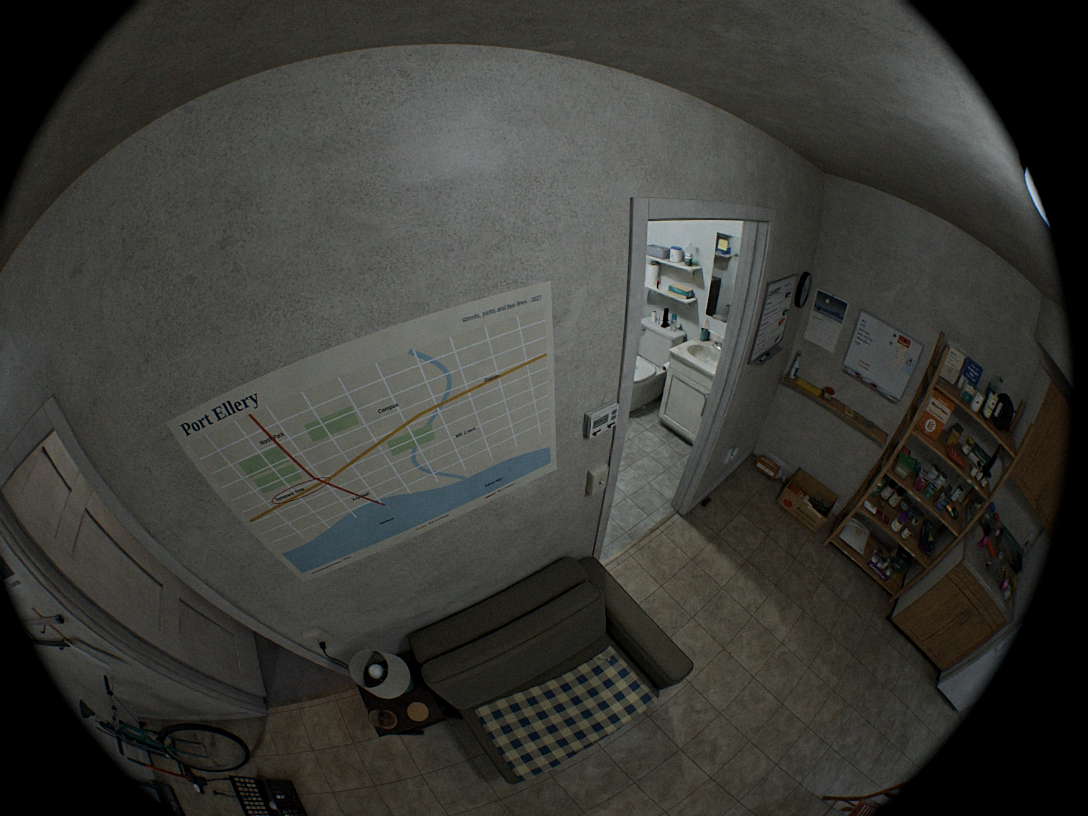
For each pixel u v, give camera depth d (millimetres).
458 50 373
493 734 938
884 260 1169
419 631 1129
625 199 704
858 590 1354
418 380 666
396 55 335
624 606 1289
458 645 1080
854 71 155
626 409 1089
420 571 977
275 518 618
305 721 1075
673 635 1564
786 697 996
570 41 375
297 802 531
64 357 197
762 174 936
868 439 1602
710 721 1053
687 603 1718
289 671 1341
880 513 1335
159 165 219
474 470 874
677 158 713
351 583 844
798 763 561
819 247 1577
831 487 1963
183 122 207
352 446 652
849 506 1766
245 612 667
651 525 2245
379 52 319
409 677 938
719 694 1178
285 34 175
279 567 680
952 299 768
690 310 2835
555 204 628
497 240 609
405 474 762
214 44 110
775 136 839
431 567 995
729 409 1695
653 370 3070
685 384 2643
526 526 1150
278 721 1012
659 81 555
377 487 736
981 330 590
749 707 1043
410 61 353
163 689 518
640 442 2945
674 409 2849
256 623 696
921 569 969
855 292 1451
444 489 851
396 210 488
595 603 1149
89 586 350
